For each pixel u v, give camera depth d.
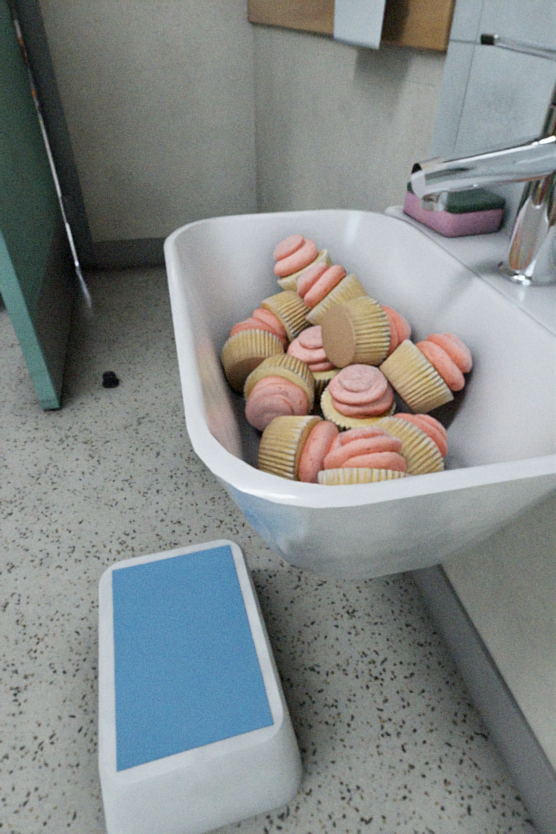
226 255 0.585
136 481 1.088
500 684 0.669
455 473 0.261
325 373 0.489
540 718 0.608
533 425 0.371
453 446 0.449
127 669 0.640
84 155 1.735
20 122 1.344
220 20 1.596
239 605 0.708
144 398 1.318
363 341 0.431
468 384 0.440
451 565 0.776
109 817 0.588
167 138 1.757
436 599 0.823
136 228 1.912
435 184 0.374
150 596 0.718
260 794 0.623
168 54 1.619
